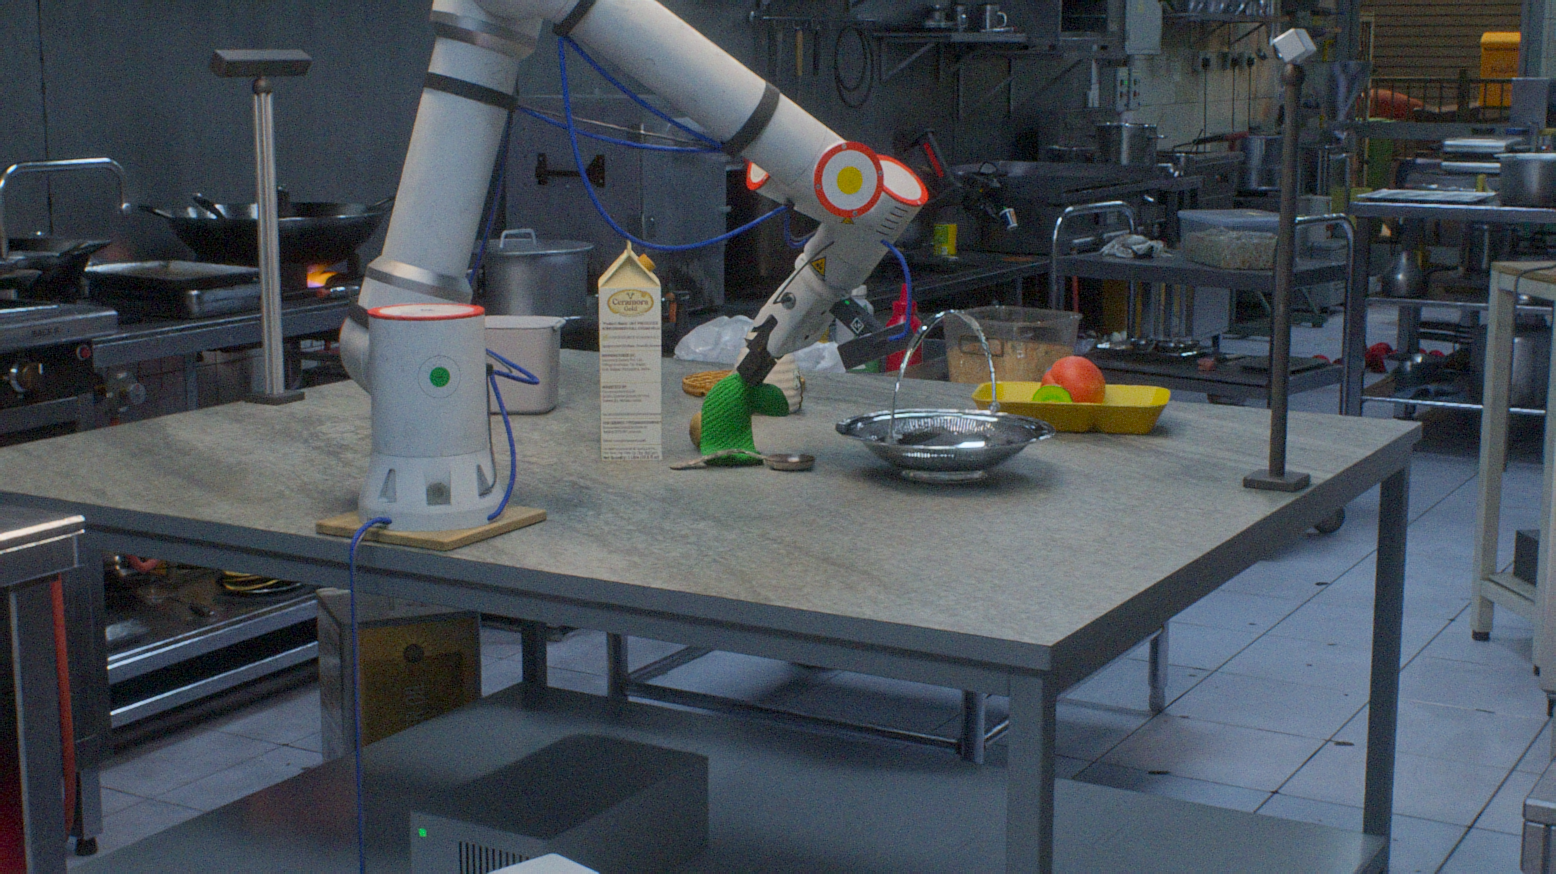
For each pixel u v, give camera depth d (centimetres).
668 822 278.2
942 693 433.8
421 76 531.6
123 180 378.6
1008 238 720.5
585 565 206.1
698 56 220.4
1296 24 1150.6
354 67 510.2
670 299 501.5
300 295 428.9
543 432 277.0
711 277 556.2
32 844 171.8
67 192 438.9
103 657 343.1
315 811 301.1
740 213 588.6
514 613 207.9
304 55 298.7
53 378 328.7
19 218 429.1
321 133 502.4
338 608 363.7
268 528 221.7
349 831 293.4
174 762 391.5
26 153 429.1
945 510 230.8
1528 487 637.4
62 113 436.0
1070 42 778.7
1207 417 288.8
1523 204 651.8
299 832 293.0
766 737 333.5
